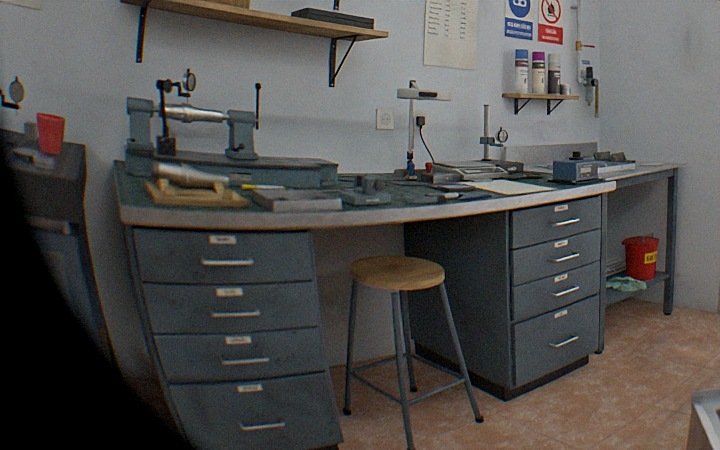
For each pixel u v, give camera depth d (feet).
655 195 9.371
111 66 4.047
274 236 3.483
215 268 3.000
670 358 6.362
